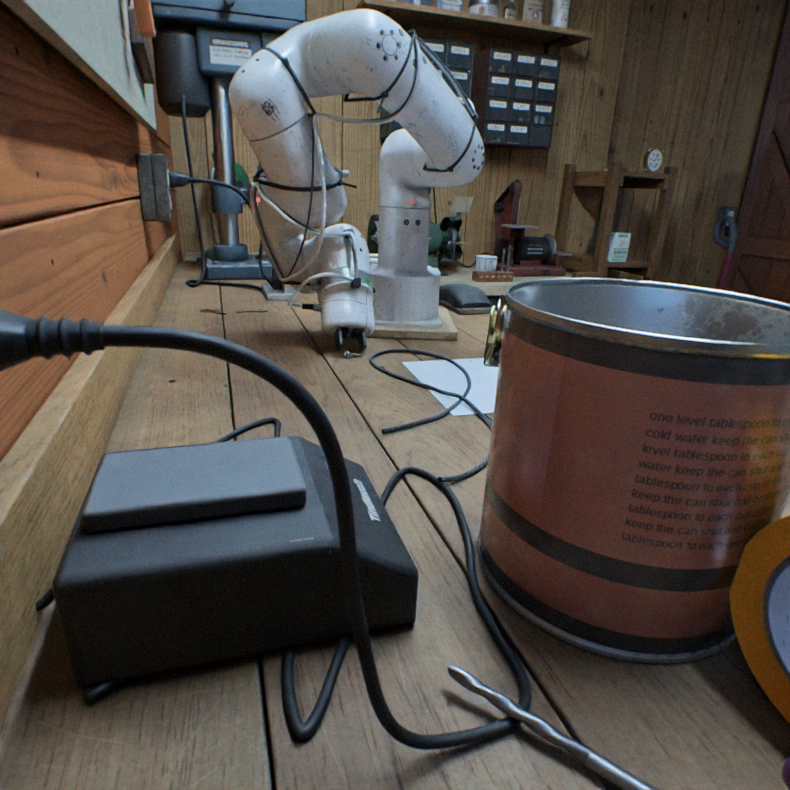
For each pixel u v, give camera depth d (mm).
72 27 378
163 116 1624
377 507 309
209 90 1180
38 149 394
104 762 205
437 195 2256
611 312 352
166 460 278
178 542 234
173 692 236
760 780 207
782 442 222
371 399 576
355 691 240
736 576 246
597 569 250
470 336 841
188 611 230
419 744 203
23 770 200
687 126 2503
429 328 822
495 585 304
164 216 970
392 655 260
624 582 247
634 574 244
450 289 1018
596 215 2523
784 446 224
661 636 254
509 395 274
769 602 234
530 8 1992
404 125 630
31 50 391
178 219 1988
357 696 238
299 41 598
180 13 1061
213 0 1069
